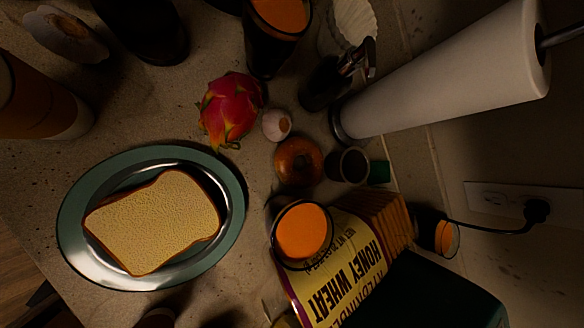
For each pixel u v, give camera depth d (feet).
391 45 0.979
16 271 2.299
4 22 0.522
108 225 0.534
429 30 0.854
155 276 0.637
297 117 0.974
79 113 0.534
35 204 0.543
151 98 0.679
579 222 0.688
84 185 0.557
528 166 0.754
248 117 0.648
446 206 1.092
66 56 0.515
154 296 0.674
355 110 0.923
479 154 0.884
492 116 0.787
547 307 0.899
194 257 0.696
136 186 0.640
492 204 0.906
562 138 0.650
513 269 0.961
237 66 0.829
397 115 0.732
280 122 0.776
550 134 0.669
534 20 0.426
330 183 1.073
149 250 0.580
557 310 0.869
